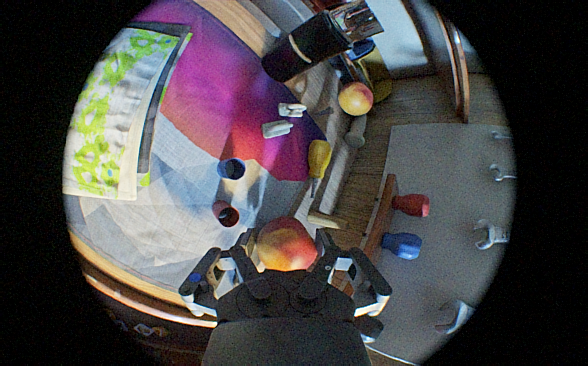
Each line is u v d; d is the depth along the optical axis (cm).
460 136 16.3
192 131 12.9
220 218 15.1
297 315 5.9
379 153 30.2
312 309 6.3
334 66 26.5
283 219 16.5
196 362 49.8
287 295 7.4
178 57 9.9
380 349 8.8
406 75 36.0
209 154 14.3
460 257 9.5
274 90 18.5
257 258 18.8
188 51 10.5
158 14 5.6
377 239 15.9
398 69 36.0
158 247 10.9
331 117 27.1
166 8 5.8
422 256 13.9
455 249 10.7
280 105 18.7
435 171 18.4
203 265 9.1
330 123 27.0
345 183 32.1
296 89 21.2
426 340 5.7
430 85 27.6
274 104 18.8
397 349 7.4
